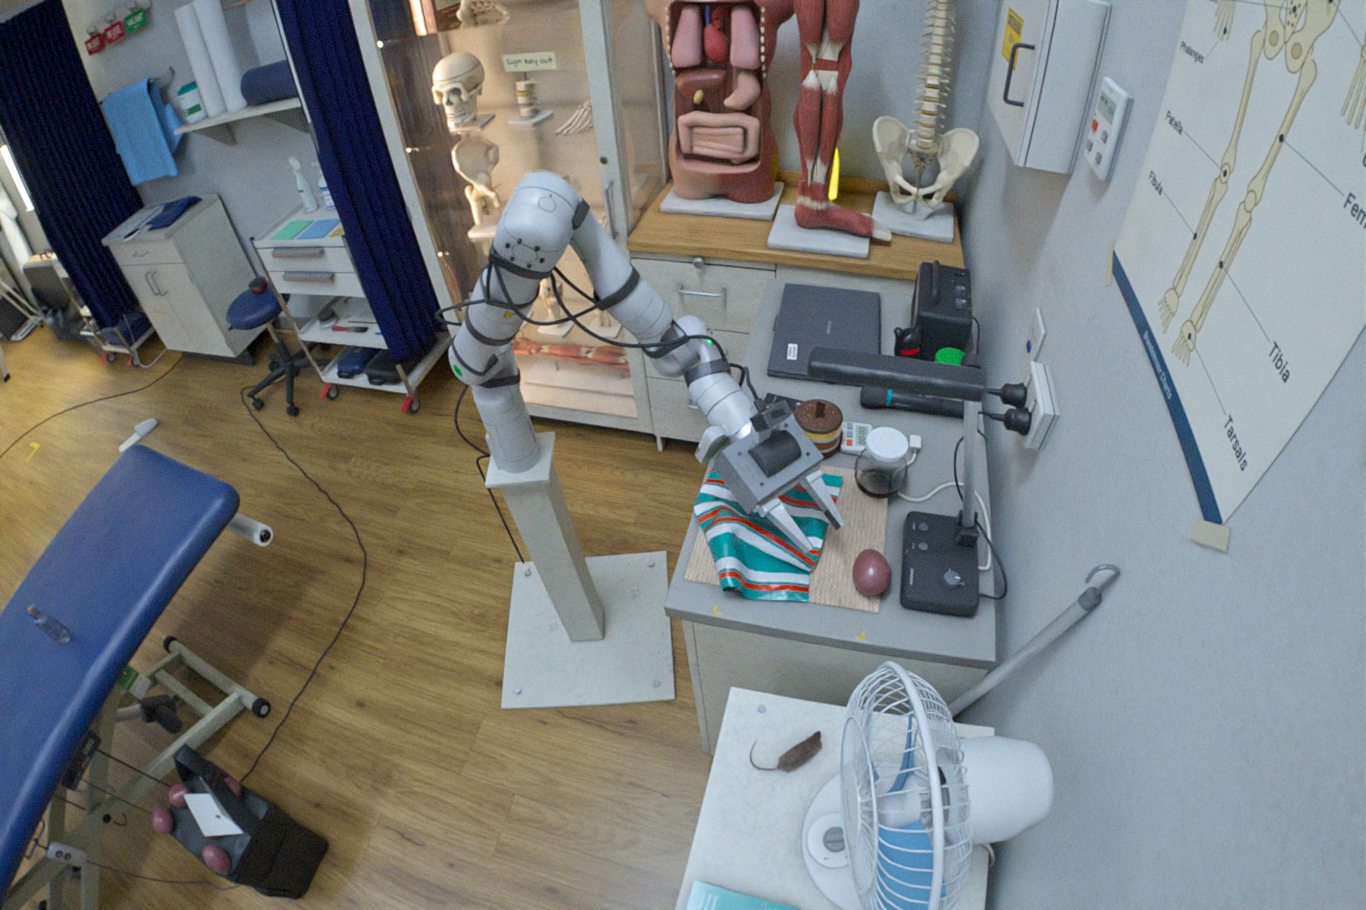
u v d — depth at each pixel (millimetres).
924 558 941
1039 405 844
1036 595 816
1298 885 216
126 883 1177
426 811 1486
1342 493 273
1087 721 573
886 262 1593
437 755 1600
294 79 1409
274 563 2049
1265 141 355
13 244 2920
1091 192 761
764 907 660
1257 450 370
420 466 2367
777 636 928
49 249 2857
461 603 1949
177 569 1270
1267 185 359
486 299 837
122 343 2954
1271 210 356
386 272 1887
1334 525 277
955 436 1161
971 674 894
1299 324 326
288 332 3067
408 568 2041
